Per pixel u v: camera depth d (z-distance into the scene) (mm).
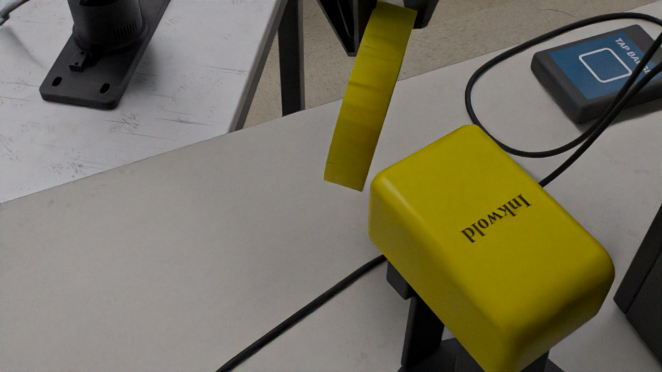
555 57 639
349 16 467
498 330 322
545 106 633
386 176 357
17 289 527
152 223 561
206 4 850
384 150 604
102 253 545
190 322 512
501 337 323
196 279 532
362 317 513
